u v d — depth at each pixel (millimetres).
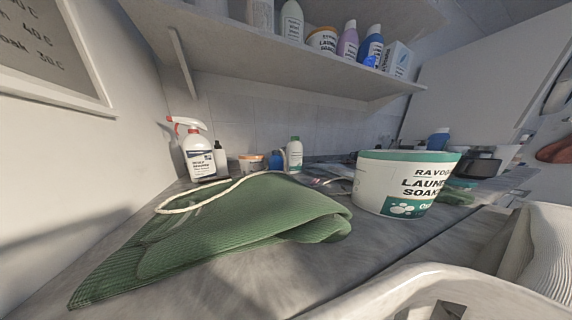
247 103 600
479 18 1025
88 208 166
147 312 98
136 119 294
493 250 130
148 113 349
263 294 109
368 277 128
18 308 101
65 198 145
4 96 114
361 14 549
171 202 273
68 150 155
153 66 430
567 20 541
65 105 152
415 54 909
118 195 214
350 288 118
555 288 79
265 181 304
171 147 468
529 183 1232
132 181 250
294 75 536
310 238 138
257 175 335
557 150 1078
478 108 755
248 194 261
